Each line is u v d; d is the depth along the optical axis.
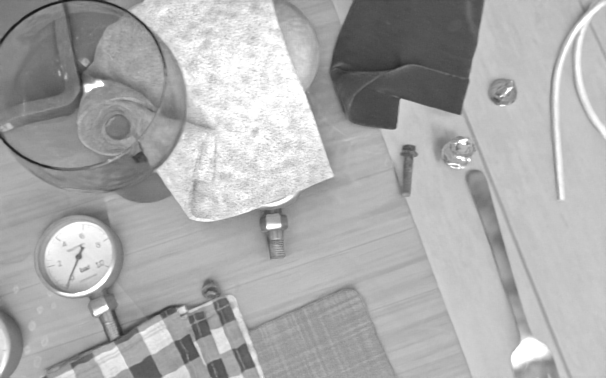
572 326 0.492
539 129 0.525
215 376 0.477
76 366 0.478
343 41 0.534
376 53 0.532
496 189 0.514
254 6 0.464
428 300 0.498
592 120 0.522
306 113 0.476
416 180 0.516
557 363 0.486
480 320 0.493
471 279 0.500
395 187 0.516
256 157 0.482
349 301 0.495
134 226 0.510
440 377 0.486
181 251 0.506
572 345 0.489
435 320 0.494
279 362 0.486
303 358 0.487
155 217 0.512
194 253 0.506
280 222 0.490
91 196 0.515
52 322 0.495
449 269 0.501
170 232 0.509
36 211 0.513
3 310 0.497
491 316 0.494
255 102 0.468
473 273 0.500
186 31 0.471
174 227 0.510
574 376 0.484
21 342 0.485
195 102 0.475
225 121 0.477
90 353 0.477
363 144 0.524
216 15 0.474
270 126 0.475
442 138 0.523
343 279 0.501
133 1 0.551
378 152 0.522
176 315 0.487
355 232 0.509
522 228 0.508
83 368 0.478
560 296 0.497
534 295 0.497
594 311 0.494
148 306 0.497
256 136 0.479
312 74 0.486
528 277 0.500
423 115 0.527
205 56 0.465
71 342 0.492
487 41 0.541
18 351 0.479
